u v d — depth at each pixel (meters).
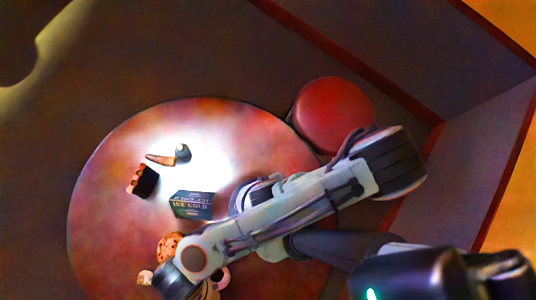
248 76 2.088
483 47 1.415
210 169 0.866
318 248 0.451
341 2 1.732
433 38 1.559
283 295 0.817
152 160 0.836
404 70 1.888
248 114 0.914
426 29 1.539
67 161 1.823
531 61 1.300
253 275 0.819
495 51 1.390
